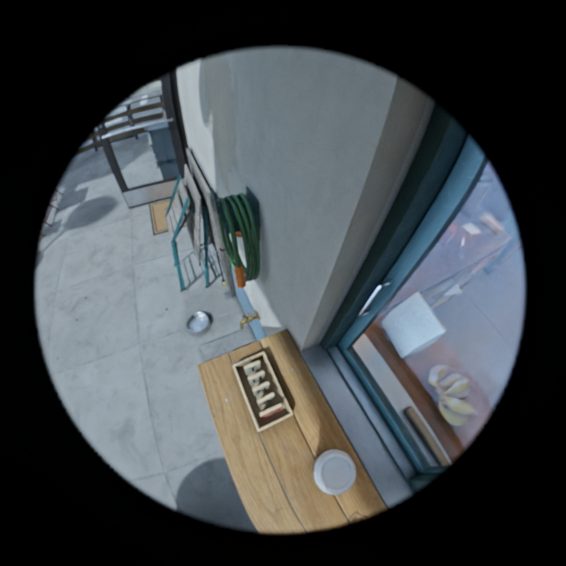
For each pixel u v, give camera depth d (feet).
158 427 4.304
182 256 7.419
